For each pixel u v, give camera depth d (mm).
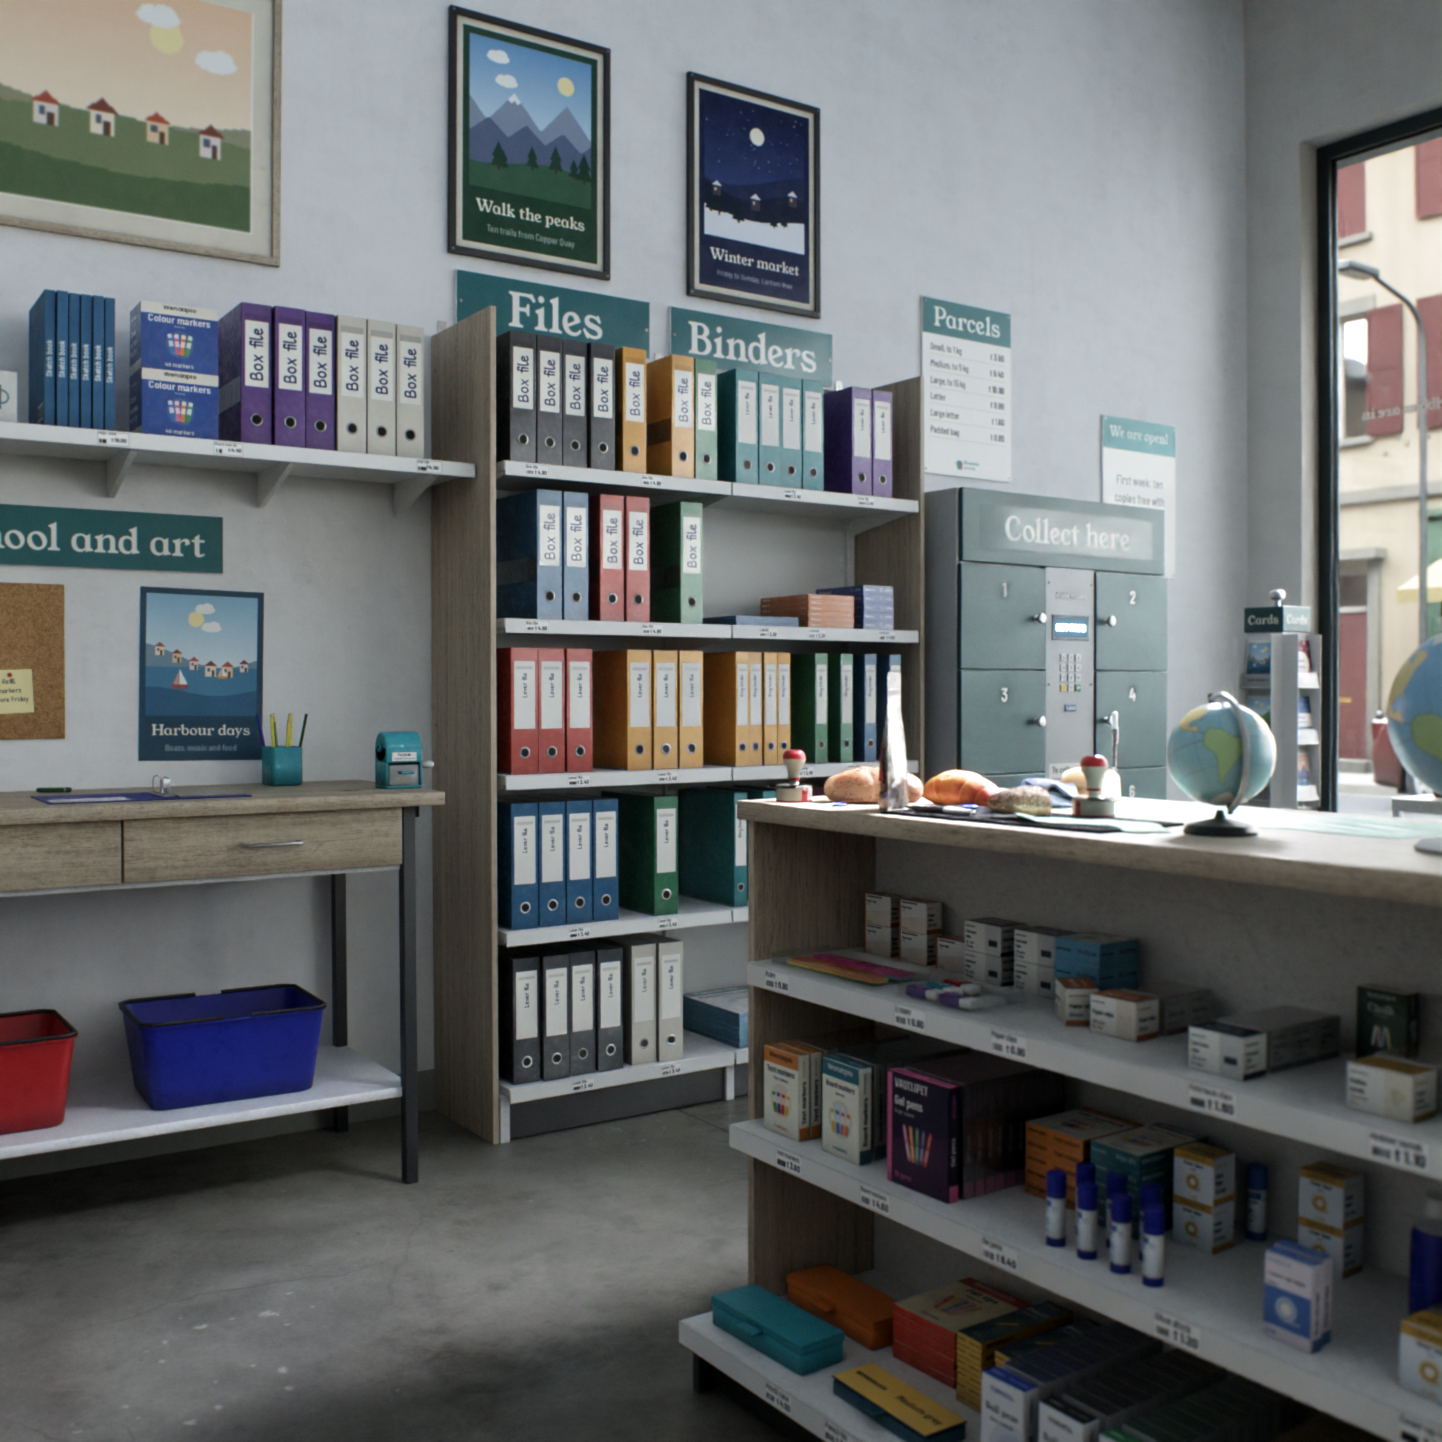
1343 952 1746
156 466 3442
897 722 2124
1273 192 5687
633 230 4179
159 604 3450
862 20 4652
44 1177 3288
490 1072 3569
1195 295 5618
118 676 3400
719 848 4038
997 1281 2241
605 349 3717
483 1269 2783
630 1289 2691
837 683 4195
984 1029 1880
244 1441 2123
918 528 4333
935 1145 1960
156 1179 3286
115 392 3386
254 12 3542
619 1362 2392
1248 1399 1698
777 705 4051
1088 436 5277
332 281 3678
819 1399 2022
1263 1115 1530
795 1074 2221
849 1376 2037
